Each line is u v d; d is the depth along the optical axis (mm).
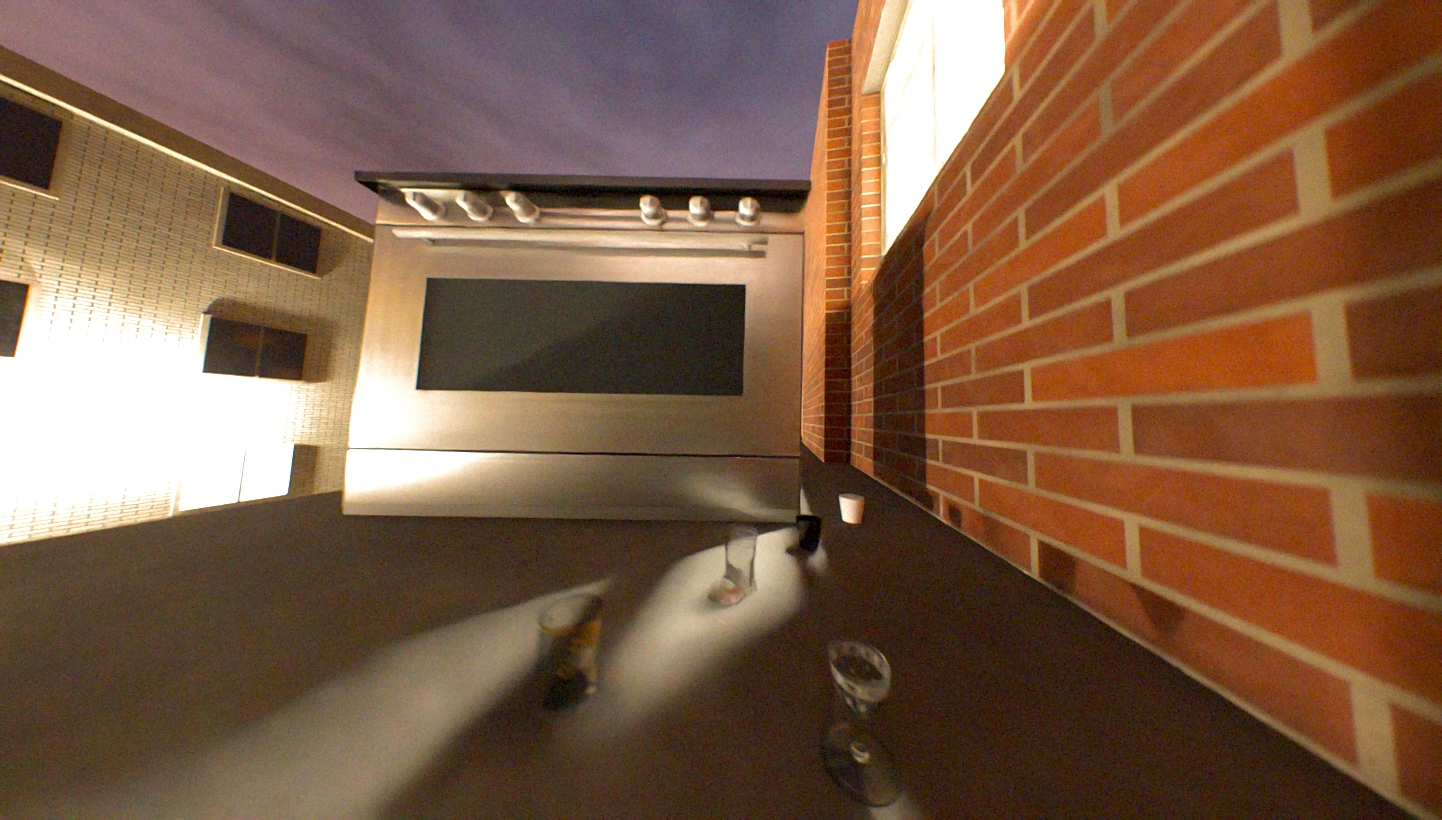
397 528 515
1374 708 167
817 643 268
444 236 582
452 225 613
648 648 259
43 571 361
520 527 530
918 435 714
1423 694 154
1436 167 153
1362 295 172
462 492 575
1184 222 249
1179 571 248
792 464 582
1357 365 173
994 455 462
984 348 490
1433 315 153
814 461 1444
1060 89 364
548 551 439
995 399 463
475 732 188
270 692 212
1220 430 227
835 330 1429
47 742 178
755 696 216
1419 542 156
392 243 609
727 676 232
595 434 584
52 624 274
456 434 583
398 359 593
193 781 161
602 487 577
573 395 589
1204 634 233
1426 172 156
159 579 349
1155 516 264
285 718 194
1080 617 311
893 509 681
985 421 484
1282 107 201
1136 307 282
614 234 576
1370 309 170
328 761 171
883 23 1075
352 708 202
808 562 420
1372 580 168
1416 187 158
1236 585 217
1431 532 153
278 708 201
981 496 490
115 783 159
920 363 711
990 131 486
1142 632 272
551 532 510
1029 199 406
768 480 580
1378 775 165
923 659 252
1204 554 234
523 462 580
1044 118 385
